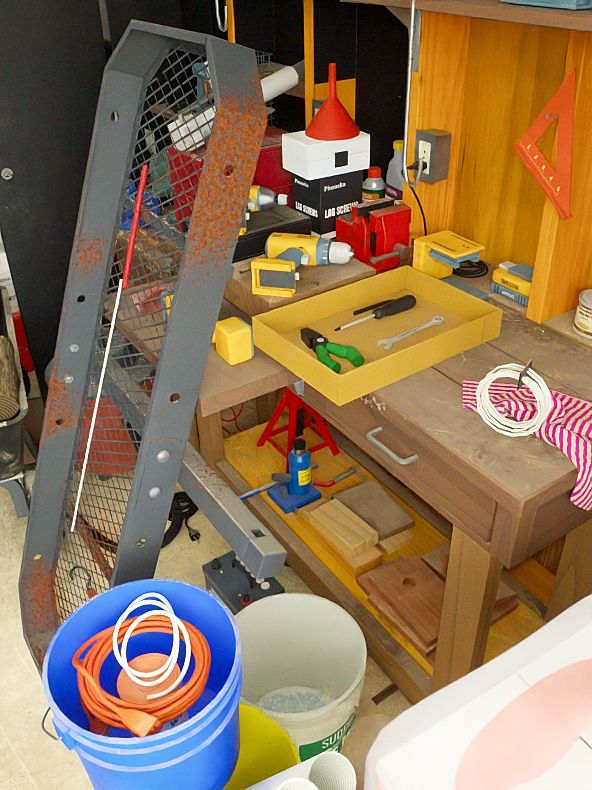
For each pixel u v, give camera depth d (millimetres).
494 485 1082
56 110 2237
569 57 1230
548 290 1453
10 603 2046
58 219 2398
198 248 1204
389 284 1579
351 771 1021
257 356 1469
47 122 2238
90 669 1149
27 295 2456
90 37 2193
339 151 1677
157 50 1452
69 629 1200
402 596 1691
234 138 1150
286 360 1345
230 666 1266
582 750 679
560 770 664
